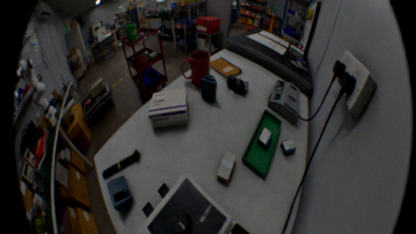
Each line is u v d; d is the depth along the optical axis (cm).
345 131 15.2
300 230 17.7
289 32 157.6
